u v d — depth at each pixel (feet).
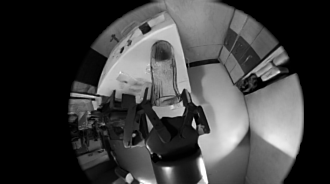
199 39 1.210
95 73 0.518
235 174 1.831
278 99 0.594
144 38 0.254
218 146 2.089
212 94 2.183
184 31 0.915
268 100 0.882
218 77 2.143
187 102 0.374
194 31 0.930
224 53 1.535
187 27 0.800
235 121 2.003
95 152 5.678
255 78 1.139
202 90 2.249
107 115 1.033
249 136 1.846
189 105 0.350
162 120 0.255
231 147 1.988
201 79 2.261
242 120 1.945
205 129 0.333
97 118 1.566
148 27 0.213
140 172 2.790
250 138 1.772
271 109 0.831
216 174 2.019
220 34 0.954
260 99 1.150
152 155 0.185
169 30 0.250
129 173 2.959
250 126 1.771
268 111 0.935
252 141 1.641
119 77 0.498
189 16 0.508
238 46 0.838
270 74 0.596
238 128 1.969
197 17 0.531
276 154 0.586
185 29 0.856
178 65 0.728
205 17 0.516
